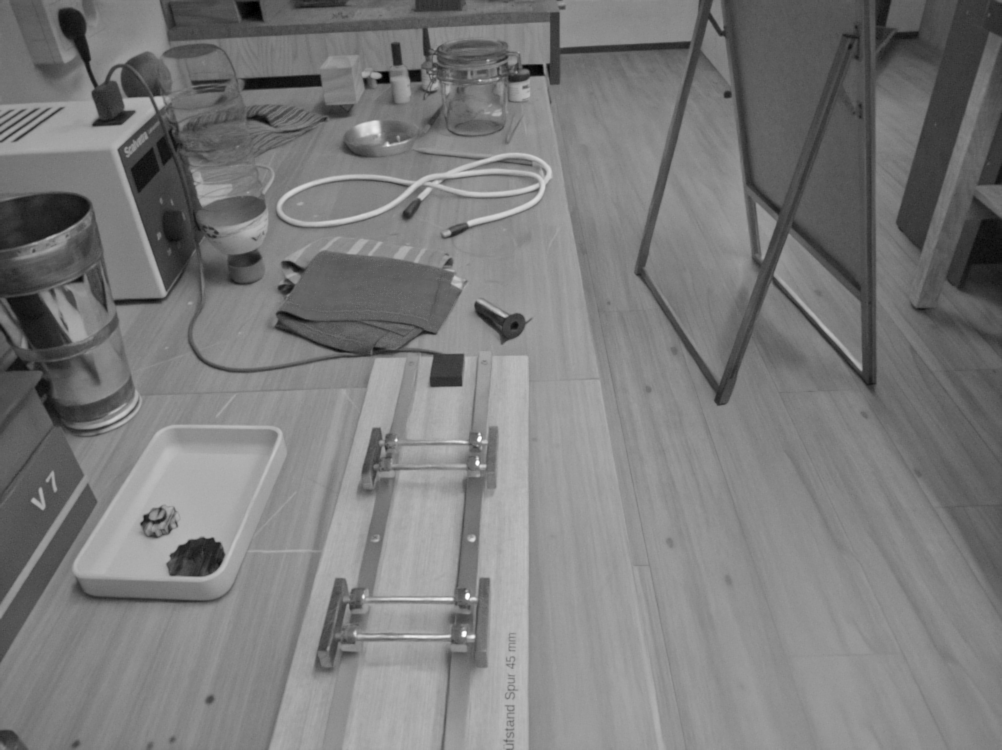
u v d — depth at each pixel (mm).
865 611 1328
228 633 418
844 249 1727
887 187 2709
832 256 1803
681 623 1326
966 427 1692
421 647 392
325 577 431
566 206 835
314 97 1196
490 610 394
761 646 1283
